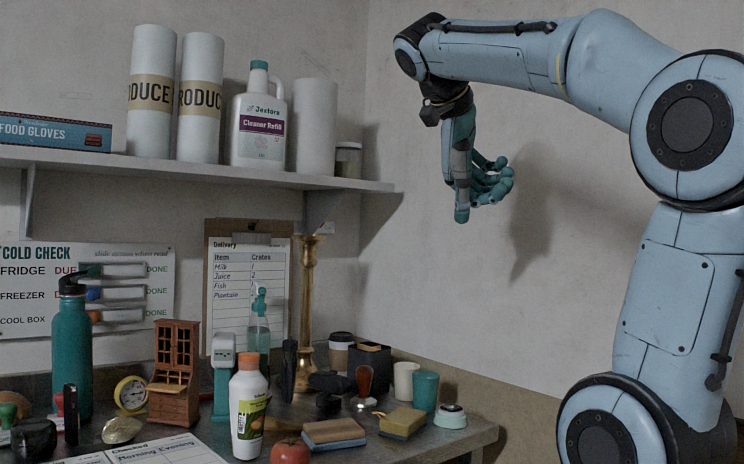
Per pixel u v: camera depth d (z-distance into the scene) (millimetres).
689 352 342
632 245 855
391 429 922
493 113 1094
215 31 1164
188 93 999
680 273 346
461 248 1159
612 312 880
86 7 986
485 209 1108
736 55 307
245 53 1215
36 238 955
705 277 333
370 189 1219
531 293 1013
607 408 372
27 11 918
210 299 1147
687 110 325
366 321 1422
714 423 358
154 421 922
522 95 1036
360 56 1431
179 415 919
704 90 314
